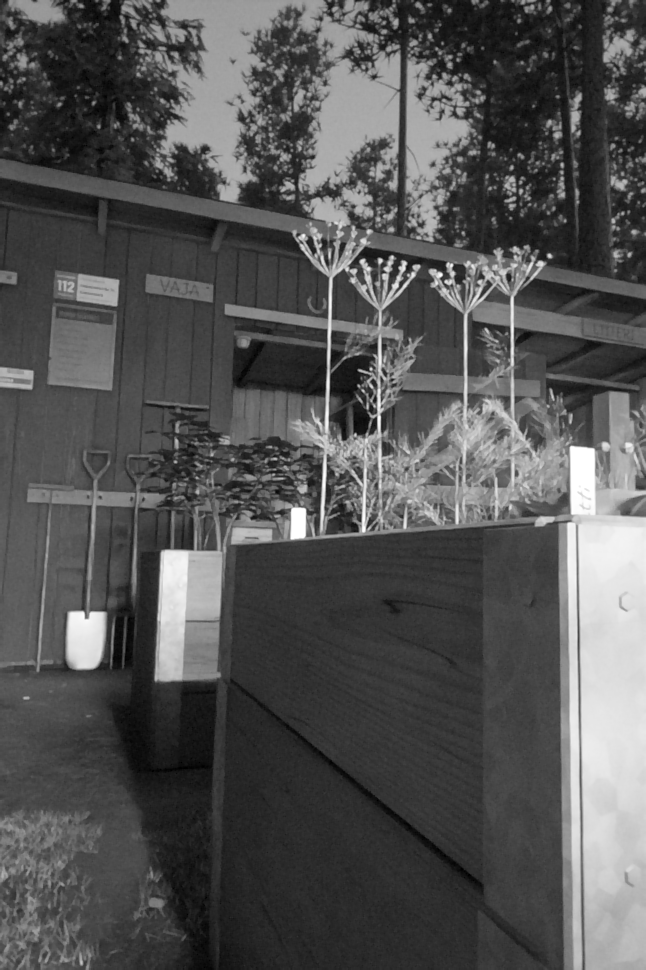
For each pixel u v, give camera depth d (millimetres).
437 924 399
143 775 1814
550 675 320
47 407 3644
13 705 2614
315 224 3855
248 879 812
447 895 390
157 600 1941
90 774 1812
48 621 3543
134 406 3792
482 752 372
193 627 1920
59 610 3565
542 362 4417
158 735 1860
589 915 296
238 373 5991
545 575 328
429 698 431
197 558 1941
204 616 1931
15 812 1528
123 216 3776
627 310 4934
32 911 1102
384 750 488
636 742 313
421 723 438
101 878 1225
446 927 389
